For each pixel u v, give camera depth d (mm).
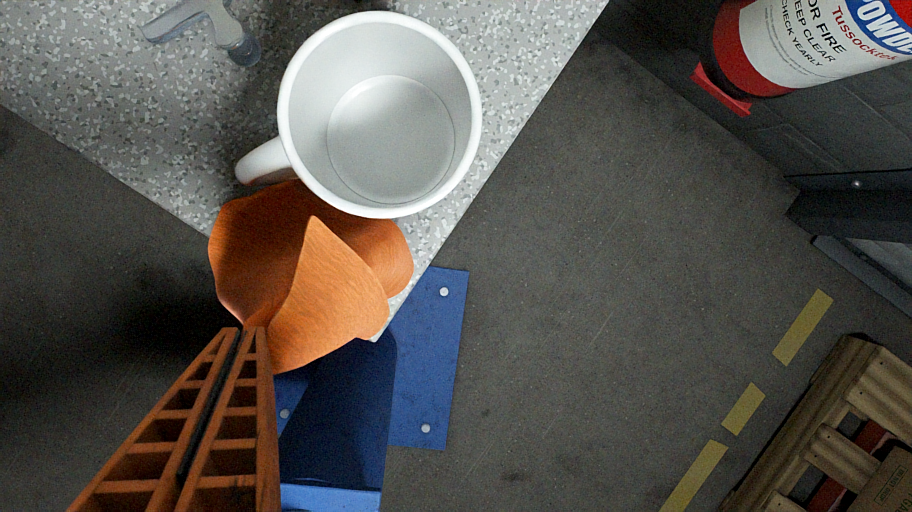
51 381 1250
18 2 339
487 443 1336
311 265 207
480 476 1343
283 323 191
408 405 1301
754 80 693
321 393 808
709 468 1383
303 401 815
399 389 1296
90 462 1273
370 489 561
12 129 1196
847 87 902
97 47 344
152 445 136
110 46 345
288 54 353
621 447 1362
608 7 1133
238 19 349
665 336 1344
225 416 144
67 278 1232
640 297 1330
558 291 1314
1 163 1200
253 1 348
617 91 1281
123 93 348
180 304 1255
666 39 1107
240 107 354
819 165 1185
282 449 648
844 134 1024
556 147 1283
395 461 1324
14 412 1251
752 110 1150
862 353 1293
